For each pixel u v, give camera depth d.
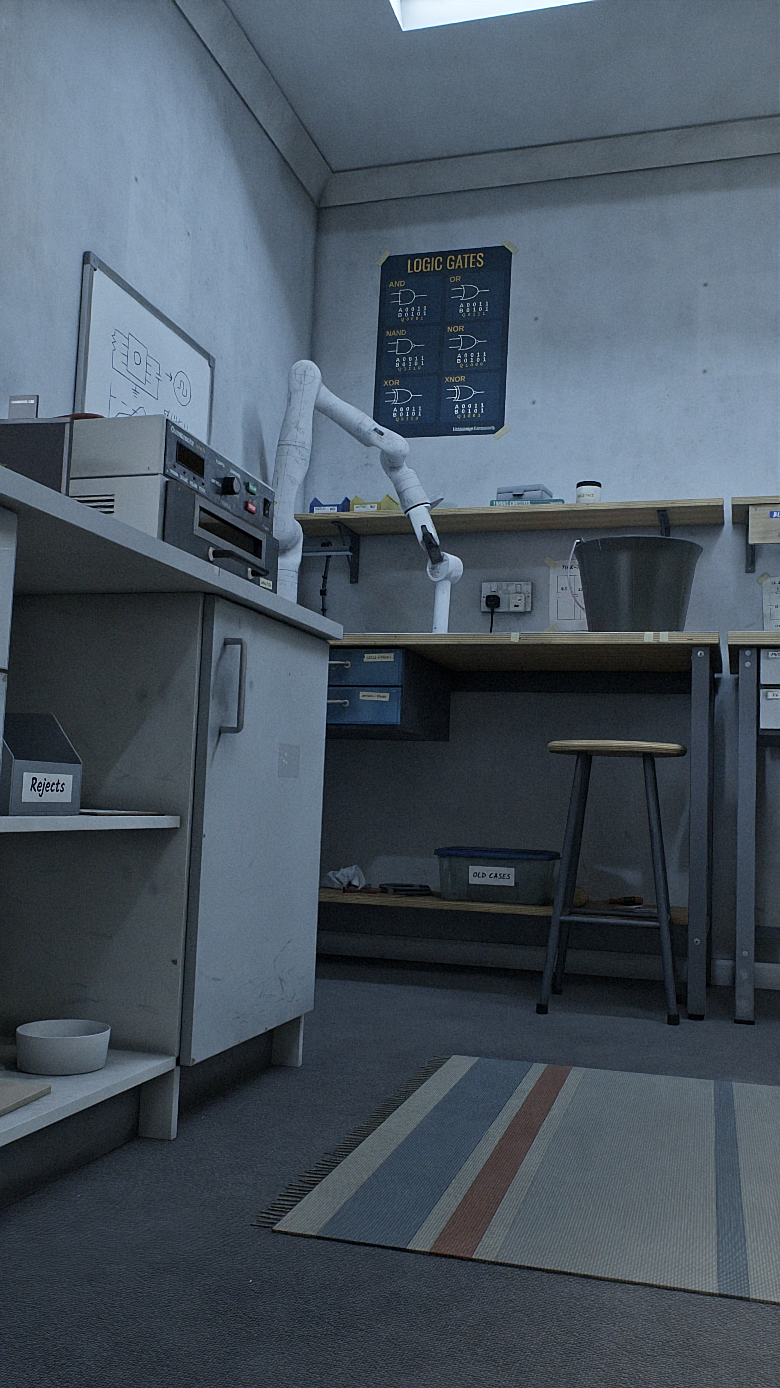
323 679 2.048
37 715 1.437
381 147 3.492
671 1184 1.438
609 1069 2.071
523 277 3.499
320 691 2.034
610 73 3.099
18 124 2.191
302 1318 1.039
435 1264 1.171
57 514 1.210
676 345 3.345
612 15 2.871
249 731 1.743
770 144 3.311
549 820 3.315
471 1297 1.096
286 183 3.466
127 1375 0.926
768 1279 1.156
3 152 2.148
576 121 3.322
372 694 2.879
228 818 1.674
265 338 3.326
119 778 1.629
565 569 3.373
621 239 3.423
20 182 2.199
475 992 2.854
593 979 3.142
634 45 2.981
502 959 3.302
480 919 3.343
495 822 3.359
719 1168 1.509
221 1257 1.169
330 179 3.661
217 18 2.912
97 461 1.735
